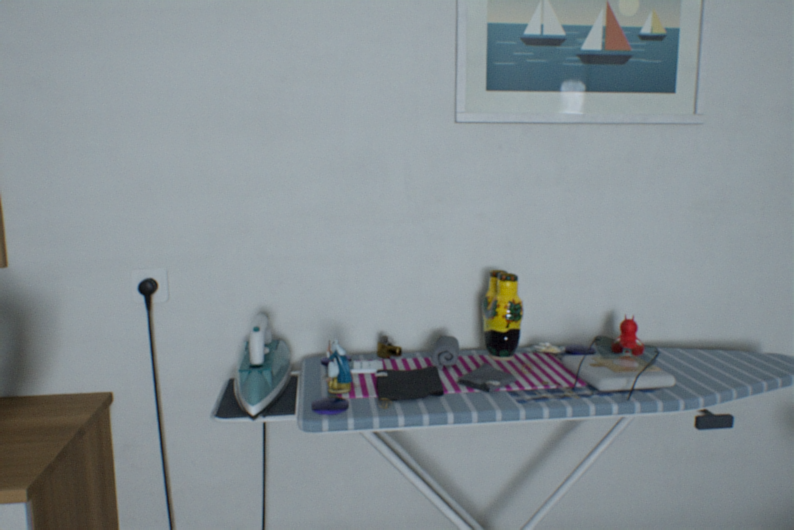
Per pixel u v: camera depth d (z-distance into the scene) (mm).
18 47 1322
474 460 1613
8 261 1386
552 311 1577
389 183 1471
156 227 1417
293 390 1289
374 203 1474
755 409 1701
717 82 1540
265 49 1388
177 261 1435
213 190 1421
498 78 1458
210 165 1411
